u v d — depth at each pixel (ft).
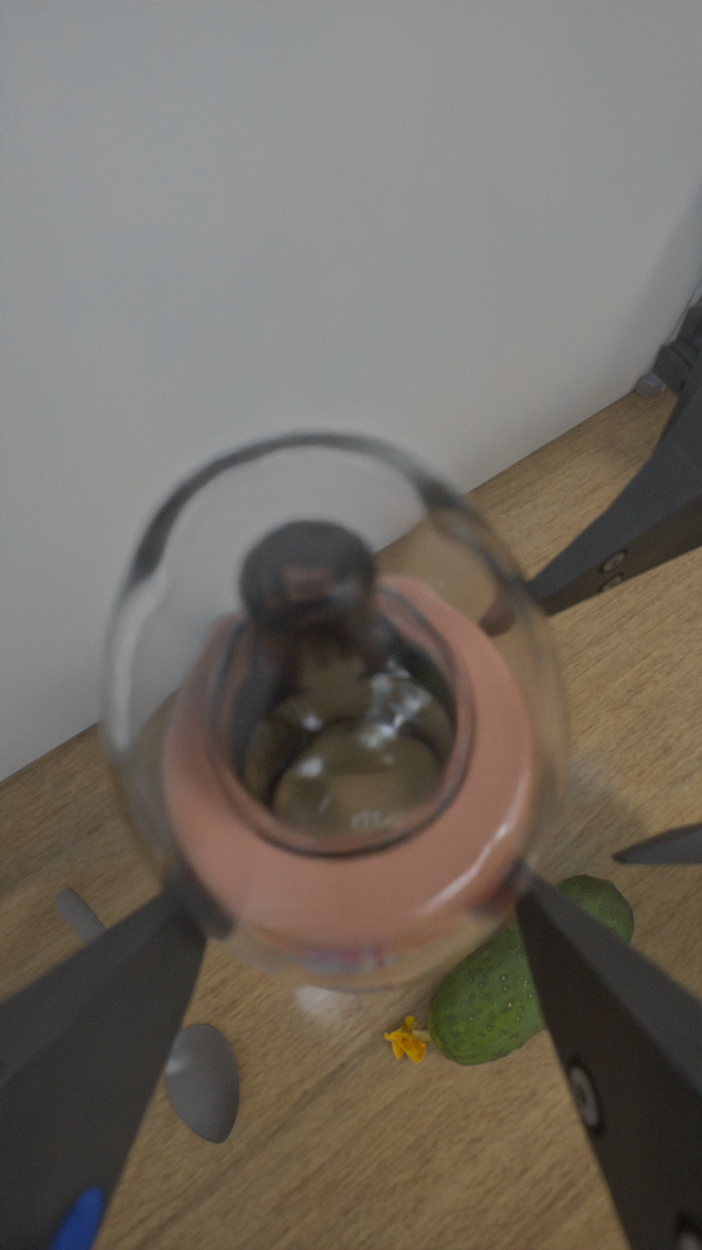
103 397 0.734
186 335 0.737
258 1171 0.936
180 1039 1.027
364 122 0.667
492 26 0.671
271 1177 0.931
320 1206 0.909
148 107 0.537
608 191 1.014
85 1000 0.201
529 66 0.739
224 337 0.773
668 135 0.997
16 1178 0.168
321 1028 1.026
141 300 0.669
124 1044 0.223
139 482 0.877
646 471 0.392
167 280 0.669
